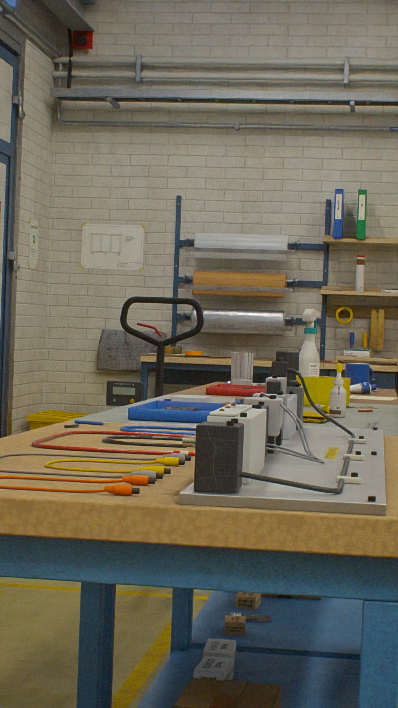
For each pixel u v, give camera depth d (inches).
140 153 365.54
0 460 70.35
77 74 363.97
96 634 100.23
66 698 152.54
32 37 343.97
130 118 365.78
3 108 321.56
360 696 54.97
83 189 367.73
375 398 159.81
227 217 362.62
